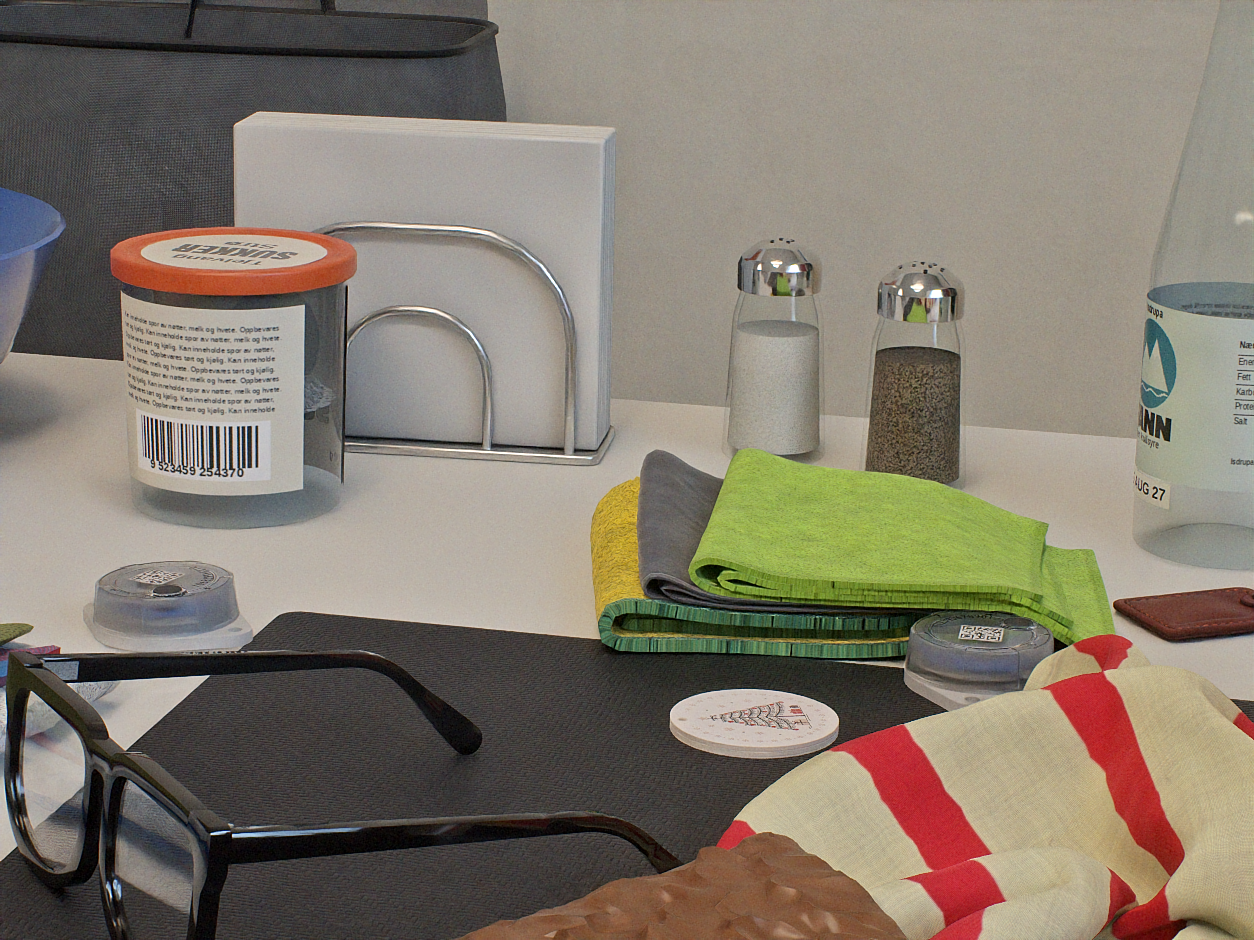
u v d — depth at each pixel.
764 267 1.160
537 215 1.156
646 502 1.014
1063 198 1.660
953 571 0.950
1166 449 1.053
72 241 1.489
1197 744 0.731
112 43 1.457
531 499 1.123
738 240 1.707
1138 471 1.071
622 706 0.896
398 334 1.176
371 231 1.160
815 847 0.746
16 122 1.479
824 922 0.580
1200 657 0.960
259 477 1.069
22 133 1.480
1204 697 0.745
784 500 1.020
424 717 0.882
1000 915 0.665
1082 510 1.126
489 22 1.561
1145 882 0.744
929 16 1.651
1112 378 1.679
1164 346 1.047
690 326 1.726
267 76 1.454
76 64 1.465
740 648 0.944
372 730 0.870
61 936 0.725
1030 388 1.691
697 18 1.680
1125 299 1.666
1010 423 1.699
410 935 0.731
